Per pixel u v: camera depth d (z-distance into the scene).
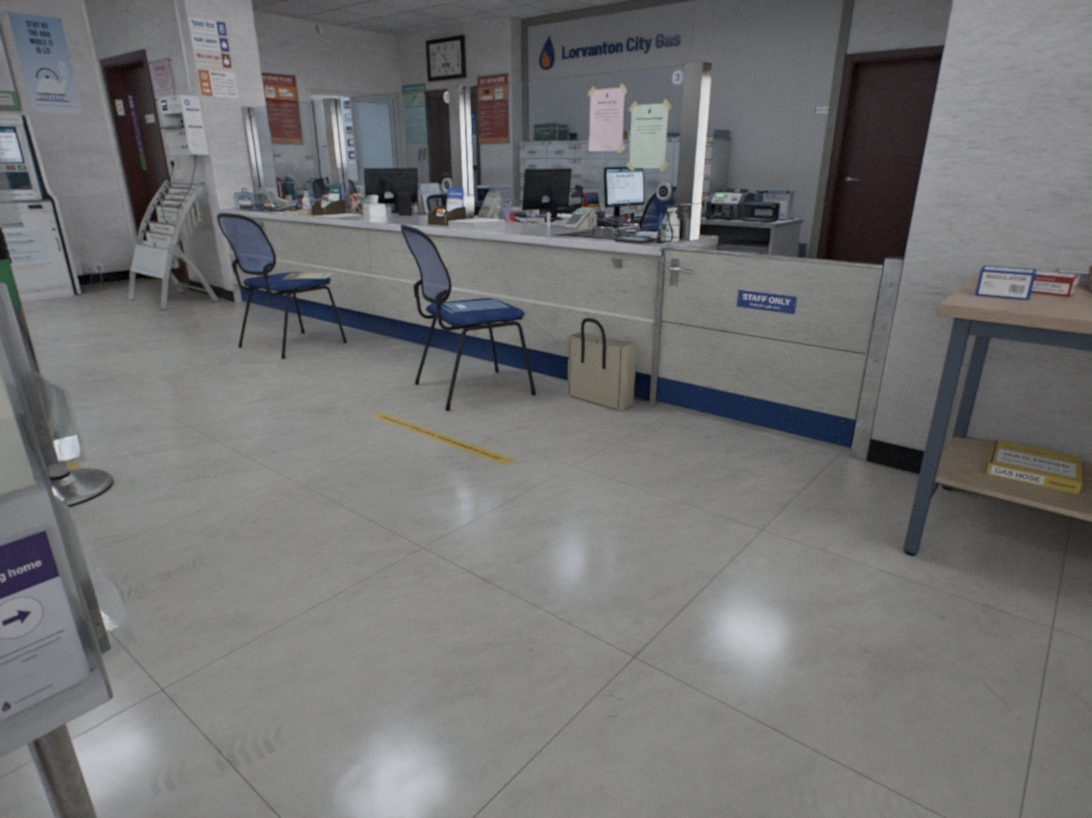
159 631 1.764
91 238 6.728
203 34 5.242
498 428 3.107
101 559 2.084
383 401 3.459
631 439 2.983
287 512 2.363
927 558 2.086
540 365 3.876
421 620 1.805
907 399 2.608
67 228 6.555
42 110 6.196
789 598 1.895
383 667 1.637
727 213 4.905
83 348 4.449
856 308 2.645
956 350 1.858
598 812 1.272
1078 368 2.240
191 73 5.319
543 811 1.274
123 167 6.660
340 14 7.835
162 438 2.997
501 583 1.964
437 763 1.376
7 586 0.740
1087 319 1.629
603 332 3.231
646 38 7.195
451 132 4.161
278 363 4.114
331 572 2.017
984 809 1.277
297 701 1.534
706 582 1.968
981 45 2.168
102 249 6.823
